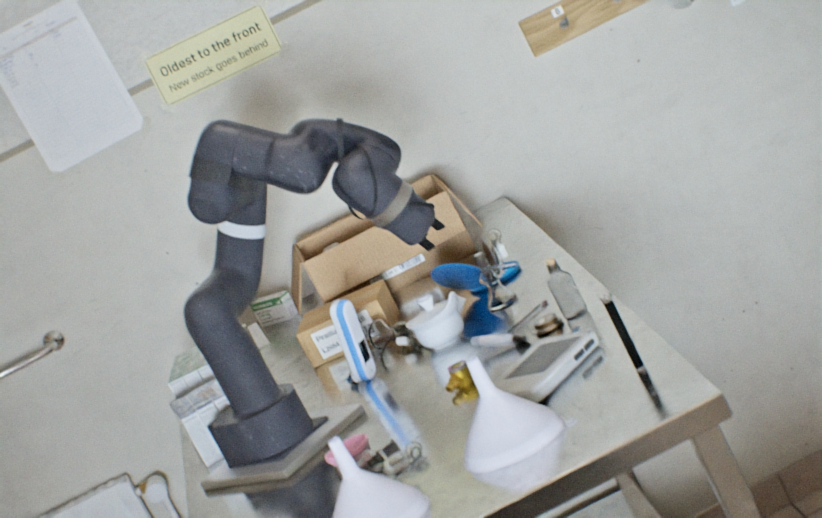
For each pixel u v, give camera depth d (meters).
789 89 4.290
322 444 3.236
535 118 4.233
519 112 4.227
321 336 3.668
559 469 2.689
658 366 2.876
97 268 4.177
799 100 4.297
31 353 4.193
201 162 3.104
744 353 4.388
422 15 4.163
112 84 4.110
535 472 2.719
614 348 3.034
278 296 4.091
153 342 4.221
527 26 4.179
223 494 3.250
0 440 4.219
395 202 3.052
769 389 4.411
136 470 4.268
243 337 3.244
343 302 3.407
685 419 2.680
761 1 4.247
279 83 4.153
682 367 2.828
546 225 4.279
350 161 3.044
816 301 4.387
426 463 2.948
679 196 4.304
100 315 4.196
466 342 3.406
